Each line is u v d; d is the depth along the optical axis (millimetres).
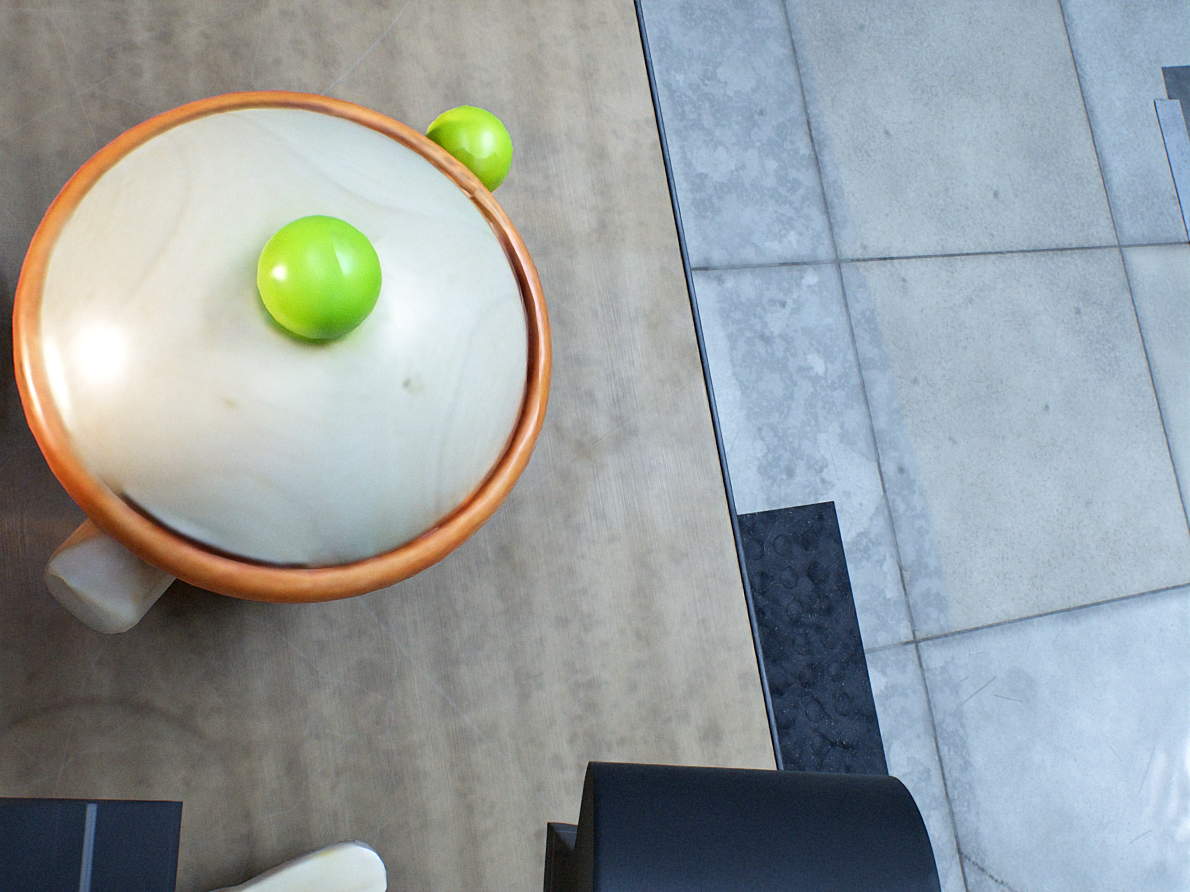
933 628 1332
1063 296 1506
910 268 1425
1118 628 1429
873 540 1327
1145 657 1435
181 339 142
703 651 248
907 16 1506
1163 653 1447
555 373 249
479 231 168
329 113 170
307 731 216
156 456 145
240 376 143
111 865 123
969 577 1365
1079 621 1410
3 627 202
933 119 1486
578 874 76
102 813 121
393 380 149
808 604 1277
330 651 220
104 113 225
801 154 1400
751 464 1290
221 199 147
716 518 255
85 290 146
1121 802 1378
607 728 237
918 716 1302
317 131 160
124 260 145
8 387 210
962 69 1522
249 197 148
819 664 1267
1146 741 1410
